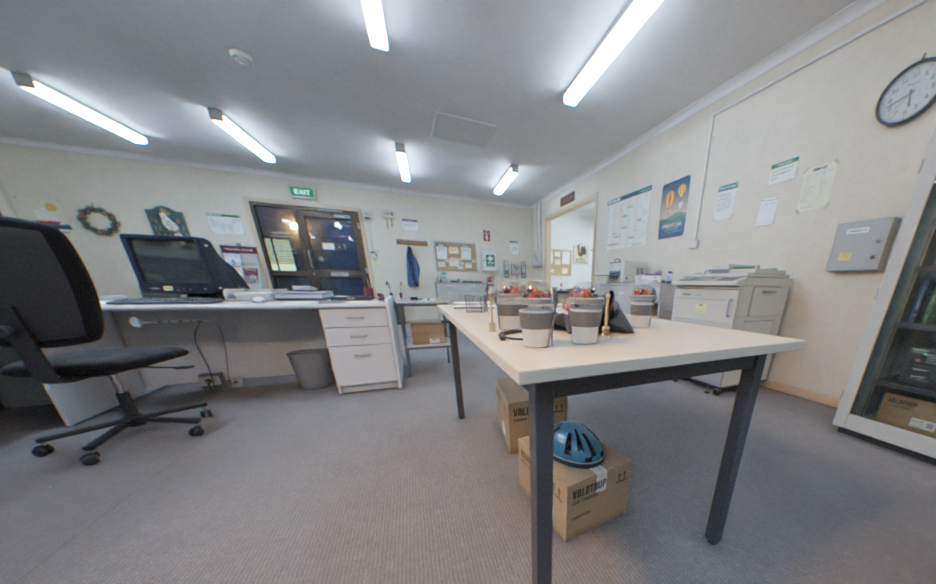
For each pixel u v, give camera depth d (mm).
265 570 945
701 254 3232
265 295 2361
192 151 4389
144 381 2330
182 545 1028
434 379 2836
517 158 4435
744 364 827
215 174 4926
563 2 1972
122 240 2023
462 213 6585
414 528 1116
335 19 2130
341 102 3119
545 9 2024
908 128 1840
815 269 2348
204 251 2148
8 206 4195
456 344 1857
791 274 2499
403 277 6476
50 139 4082
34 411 2023
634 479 1421
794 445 1755
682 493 1331
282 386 2579
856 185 2079
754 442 1781
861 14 1952
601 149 4093
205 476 1389
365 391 2496
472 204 6614
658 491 1341
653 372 689
